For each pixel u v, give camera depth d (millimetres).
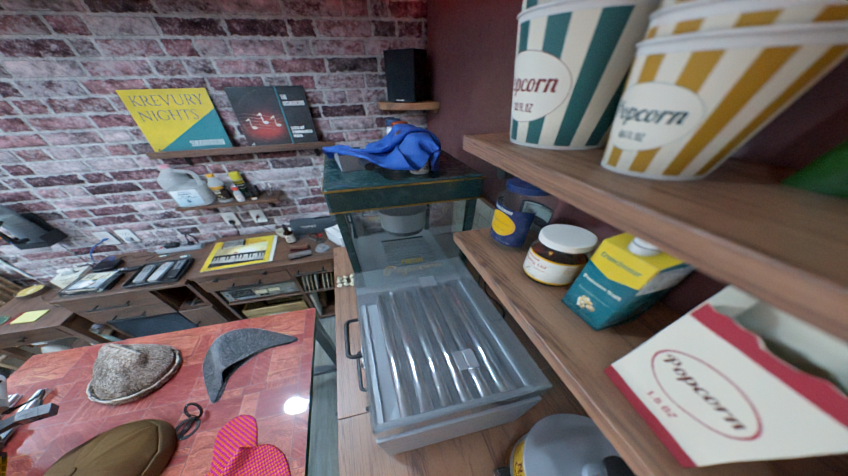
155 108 1106
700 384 229
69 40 932
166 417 692
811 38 162
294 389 748
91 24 918
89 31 931
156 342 894
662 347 260
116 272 1340
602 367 345
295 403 715
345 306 966
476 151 443
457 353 482
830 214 188
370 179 620
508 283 489
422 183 608
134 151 1222
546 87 322
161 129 1148
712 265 170
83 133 1129
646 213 202
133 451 566
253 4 970
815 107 259
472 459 572
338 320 910
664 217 191
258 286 1505
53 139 1120
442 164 716
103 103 1073
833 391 159
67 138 1129
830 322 130
